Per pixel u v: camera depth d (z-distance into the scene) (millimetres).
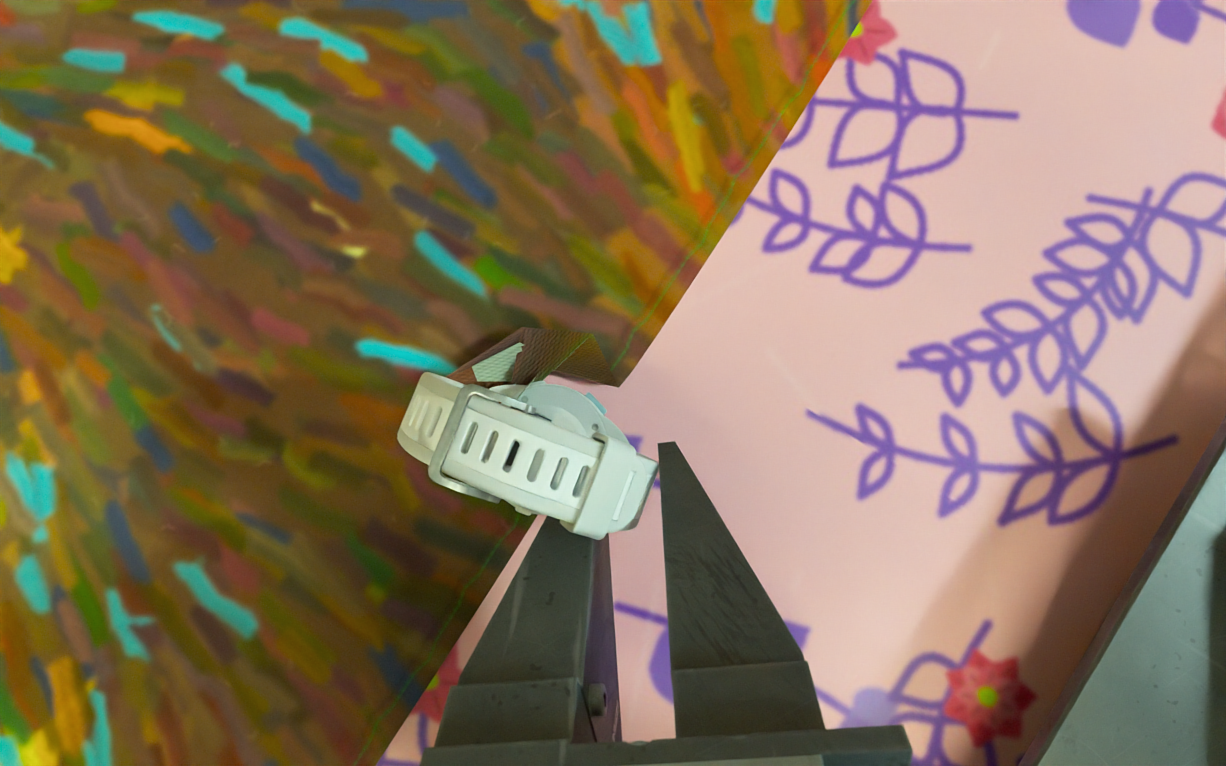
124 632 222
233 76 240
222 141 238
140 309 233
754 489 216
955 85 226
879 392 217
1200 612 180
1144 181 219
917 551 211
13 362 234
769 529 214
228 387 229
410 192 232
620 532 217
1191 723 177
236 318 231
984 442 213
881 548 212
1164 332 214
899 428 215
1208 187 217
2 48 247
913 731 206
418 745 214
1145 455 210
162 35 244
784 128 227
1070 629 206
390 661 216
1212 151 219
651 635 213
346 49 239
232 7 243
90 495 228
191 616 221
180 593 222
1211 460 185
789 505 215
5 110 244
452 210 230
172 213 236
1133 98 222
